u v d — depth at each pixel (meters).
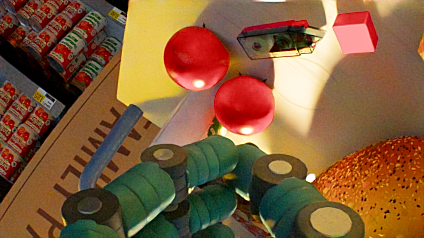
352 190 0.273
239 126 0.306
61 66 0.937
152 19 0.329
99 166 0.485
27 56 1.001
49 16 0.966
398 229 0.235
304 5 0.228
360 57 0.238
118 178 0.107
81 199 0.095
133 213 0.098
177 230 0.124
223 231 0.149
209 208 0.133
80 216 0.089
